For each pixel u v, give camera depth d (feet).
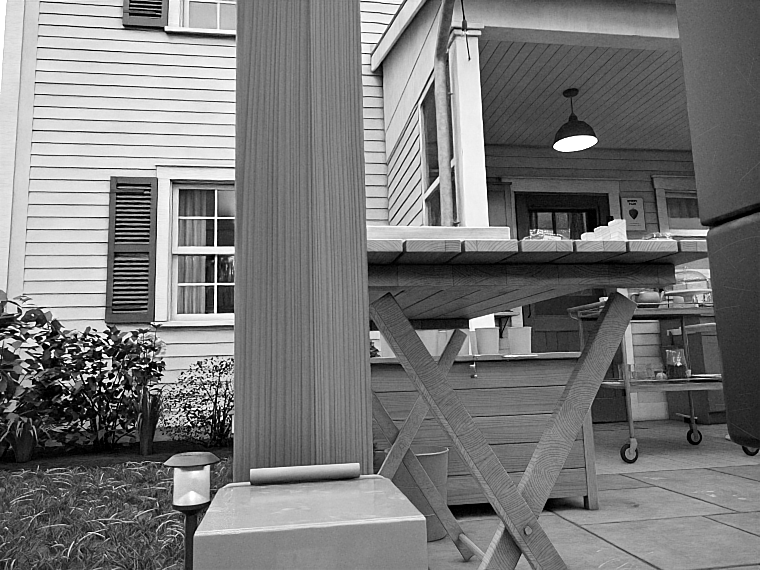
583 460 7.132
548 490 2.692
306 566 1.047
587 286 2.699
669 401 16.856
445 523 5.376
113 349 12.461
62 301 14.833
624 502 7.392
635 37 10.555
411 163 13.610
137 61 16.037
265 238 1.278
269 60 1.340
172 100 16.052
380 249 2.249
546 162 17.522
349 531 1.070
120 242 15.171
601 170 17.782
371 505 1.083
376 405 5.438
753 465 9.570
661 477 8.851
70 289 14.902
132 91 15.907
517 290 3.606
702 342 15.530
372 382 6.875
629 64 12.839
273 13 1.359
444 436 6.912
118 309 14.967
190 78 16.220
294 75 1.346
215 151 16.020
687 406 16.103
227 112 16.214
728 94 1.090
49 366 12.512
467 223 9.485
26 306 14.674
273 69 1.339
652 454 10.955
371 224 16.399
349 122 1.355
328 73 1.363
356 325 1.288
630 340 16.967
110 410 13.396
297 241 1.290
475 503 6.859
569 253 2.435
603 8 10.475
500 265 2.594
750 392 1.044
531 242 2.350
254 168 1.296
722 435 13.247
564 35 10.420
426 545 5.881
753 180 1.034
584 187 17.459
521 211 17.035
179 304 16.131
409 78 13.573
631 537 5.945
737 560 5.182
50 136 15.394
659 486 8.260
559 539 5.947
